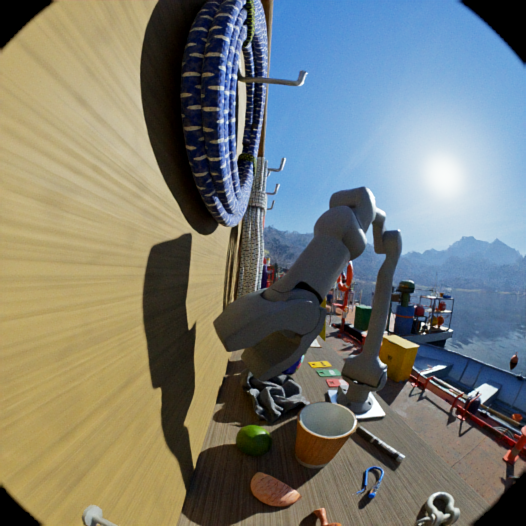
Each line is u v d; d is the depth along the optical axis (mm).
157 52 54
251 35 88
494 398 795
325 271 240
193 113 98
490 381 1069
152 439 101
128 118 64
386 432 265
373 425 301
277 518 103
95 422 51
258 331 200
